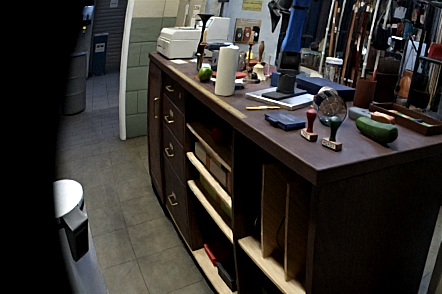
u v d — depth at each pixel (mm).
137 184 1833
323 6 9248
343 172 725
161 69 1367
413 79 2659
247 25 2844
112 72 4429
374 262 1004
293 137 790
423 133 1081
